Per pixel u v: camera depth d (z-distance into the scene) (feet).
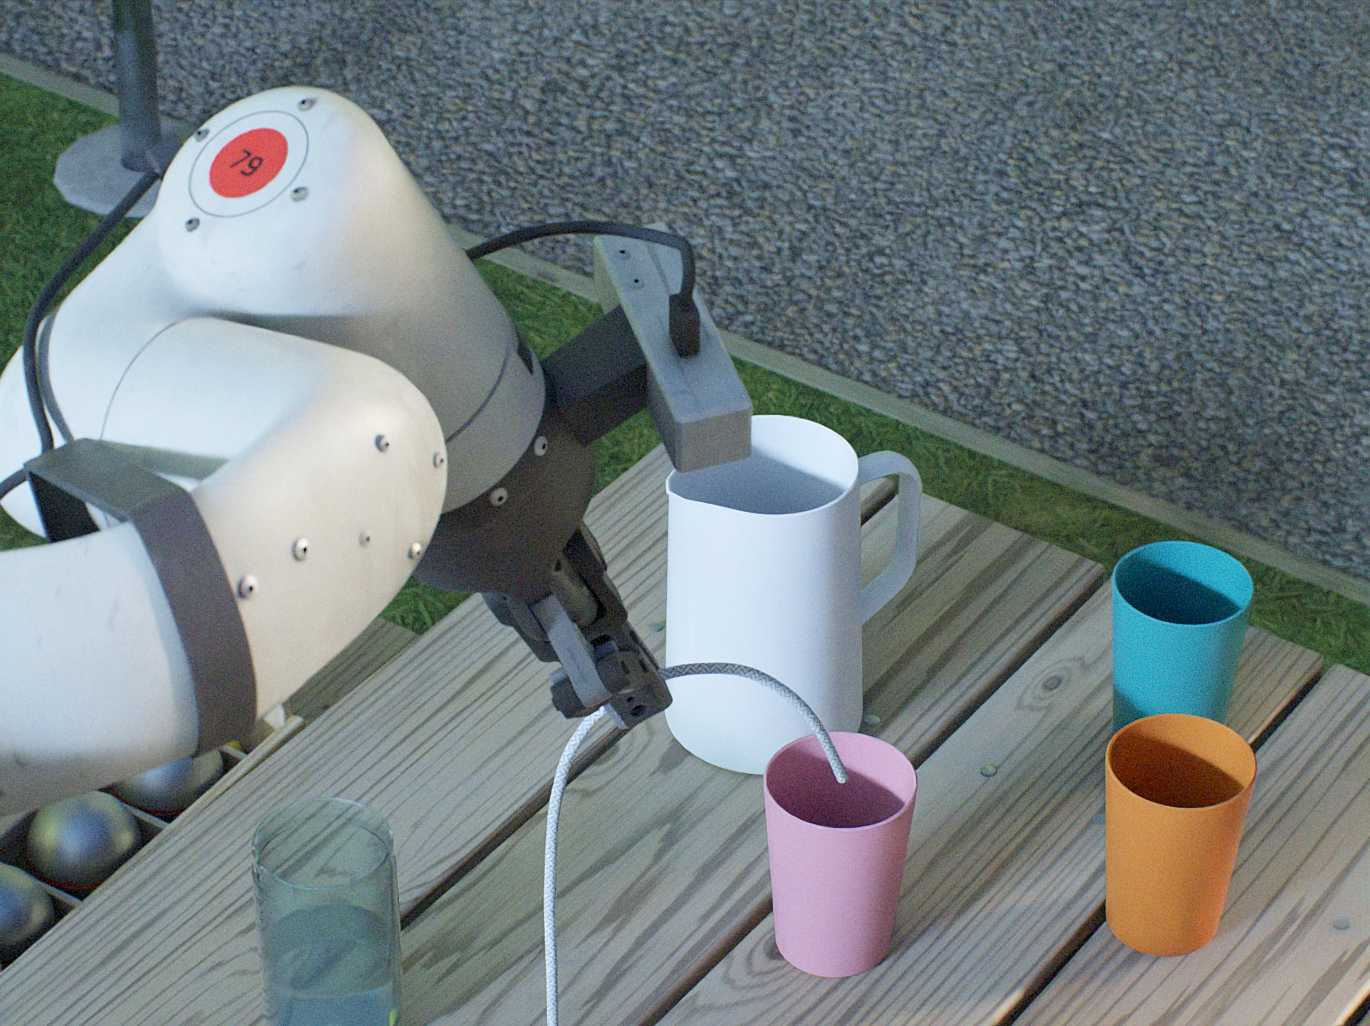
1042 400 11.580
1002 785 6.342
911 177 12.715
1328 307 12.052
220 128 3.516
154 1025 5.828
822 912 5.838
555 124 13.000
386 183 3.466
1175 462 11.303
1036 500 11.109
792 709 6.280
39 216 12.443
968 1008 5.879
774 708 6.273
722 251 12.300
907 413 11.478
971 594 6.795
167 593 3.104
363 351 3.519
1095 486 11.160
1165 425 11.470
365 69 13.329
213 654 3.135
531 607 3.864
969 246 12.342
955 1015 5.866
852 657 6.325
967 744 6.434
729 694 6.273
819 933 5.871
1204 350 11.828
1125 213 12.532
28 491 3.427
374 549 3.284
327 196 3.419
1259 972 5.948
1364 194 12.663
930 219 12.484
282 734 7.573
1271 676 6.596
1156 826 5.792
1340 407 11.563
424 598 10.681
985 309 12.017
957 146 12.897
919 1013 5.870
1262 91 13.262
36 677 3.081
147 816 7.412
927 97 13.187
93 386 3.370
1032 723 6.483
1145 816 5.790
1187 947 5.969
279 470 3.186
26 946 7.057
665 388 3.724
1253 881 6.135
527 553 3.796
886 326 11.926
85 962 5.948
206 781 7.453
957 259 12.272
